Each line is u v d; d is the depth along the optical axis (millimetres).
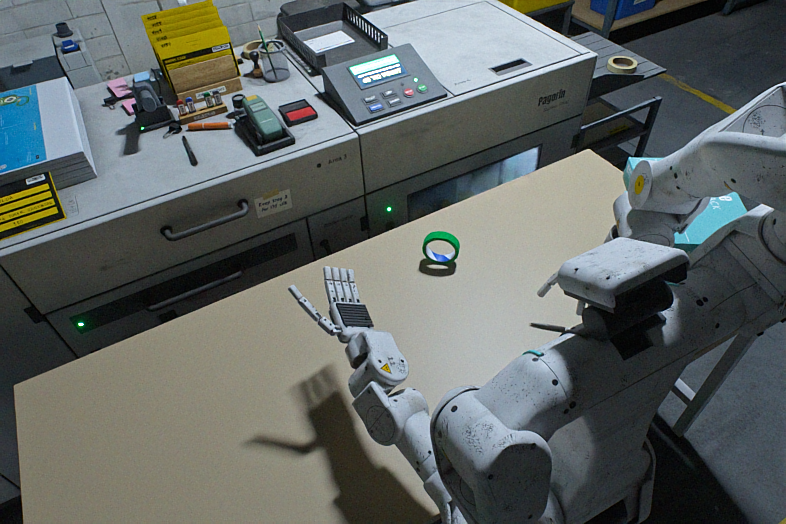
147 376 1239
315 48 1840
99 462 1101
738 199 1207
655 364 710
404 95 1557
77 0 2676
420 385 1191
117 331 1499
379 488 1040
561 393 663
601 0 3766
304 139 1468
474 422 673
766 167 561
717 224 1155
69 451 1120
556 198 1606
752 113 610
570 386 667
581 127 1981
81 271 1323
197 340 1303
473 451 647
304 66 1762
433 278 1408
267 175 1408
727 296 742
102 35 2823
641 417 786
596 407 693
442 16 1987
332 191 1548
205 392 1203
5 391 1445
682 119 3233
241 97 1547
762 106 611
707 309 736
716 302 742
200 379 1227
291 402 1176
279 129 1424
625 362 691
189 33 1588
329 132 1487
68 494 1059
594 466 816
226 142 1475
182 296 1466
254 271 1605
